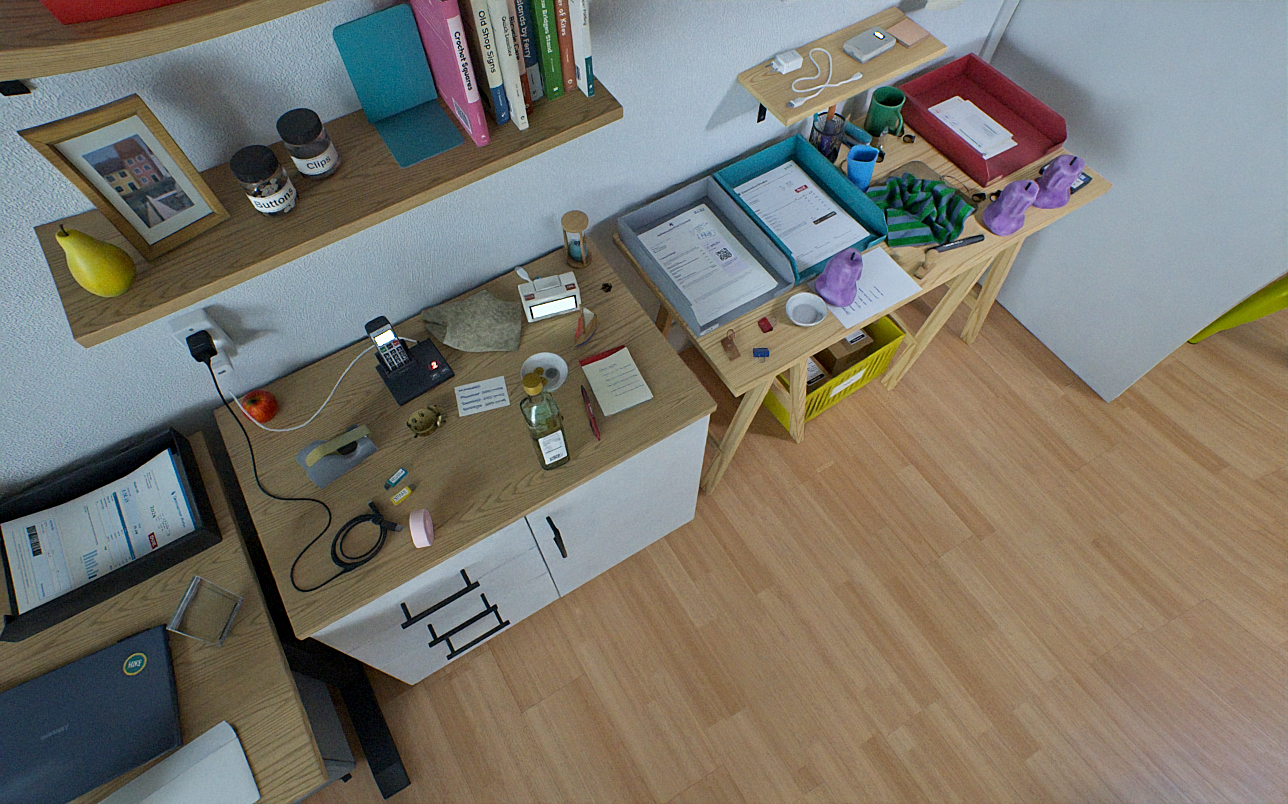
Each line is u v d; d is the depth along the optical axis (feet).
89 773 3.864
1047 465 7.094
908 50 5.168
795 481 7.104
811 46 5.226
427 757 6.036
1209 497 6.888
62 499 4.670
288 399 4.910
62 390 4.238
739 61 5.033
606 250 5.880
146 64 3.202
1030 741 5.937
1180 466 7.044
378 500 4.531
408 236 4.689
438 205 4.621
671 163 5.482
